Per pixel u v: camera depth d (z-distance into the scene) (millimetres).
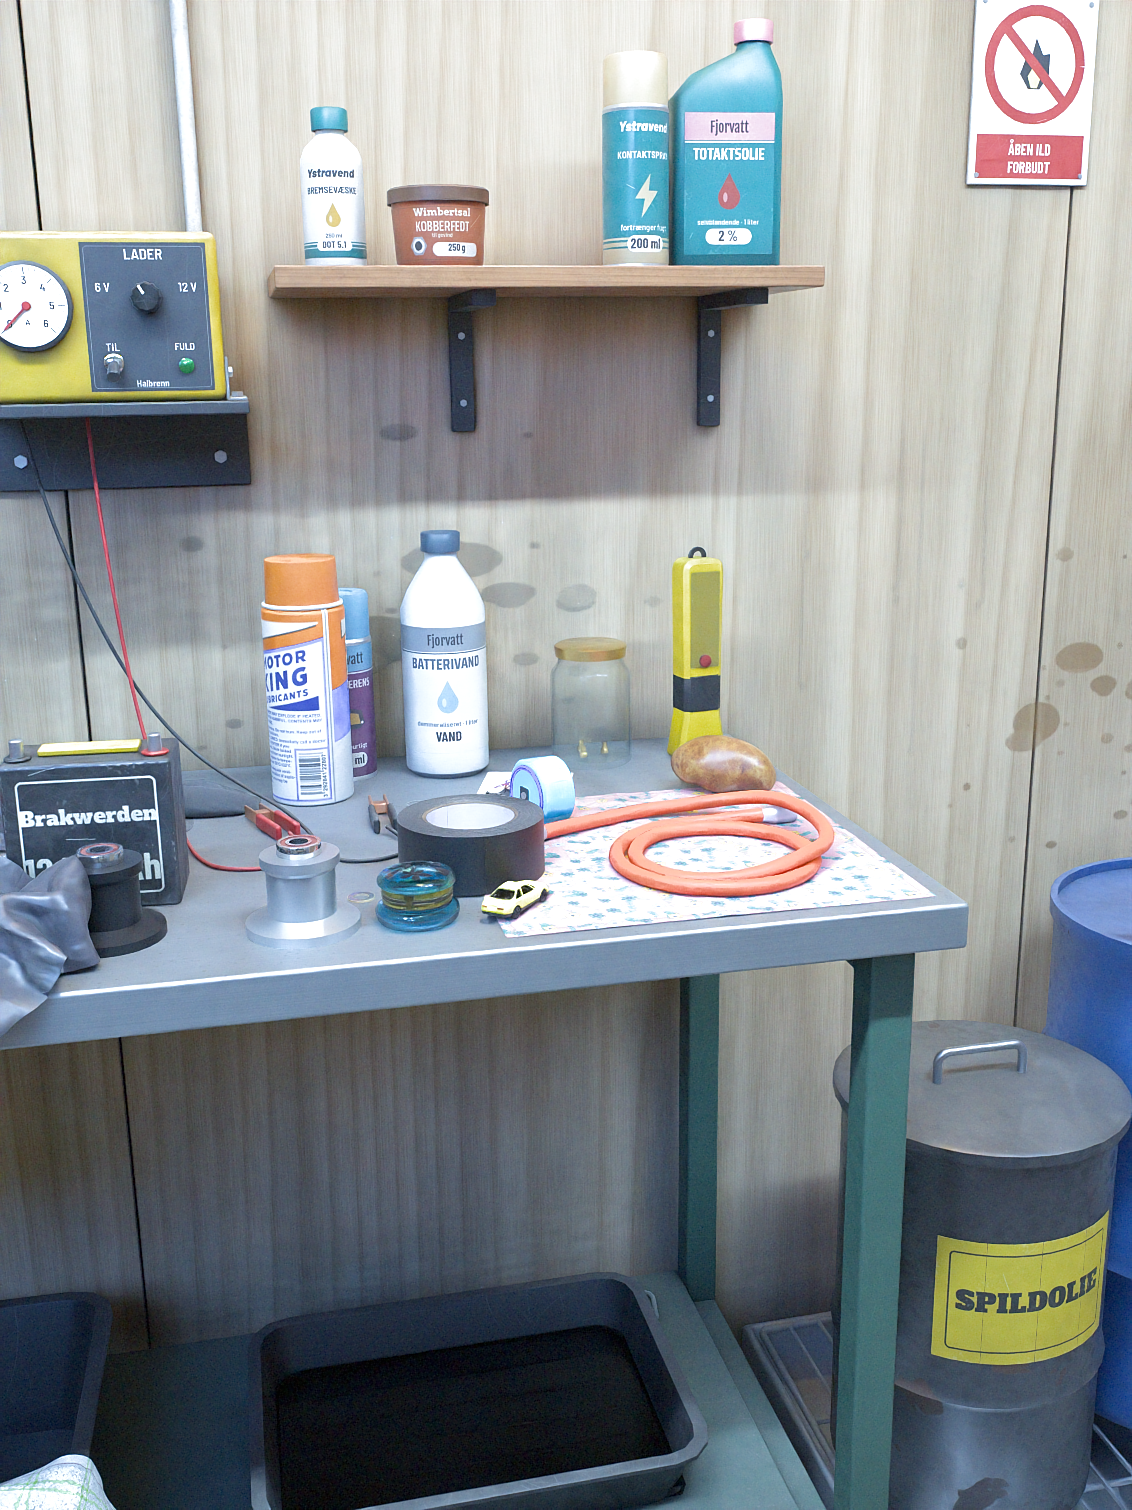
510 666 1684
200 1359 1729
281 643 1441
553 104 1546
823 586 1745
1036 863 1903
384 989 1095
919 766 1831
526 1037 1802
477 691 1563
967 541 1772
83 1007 1048
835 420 1699
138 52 1449
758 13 1570
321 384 1563
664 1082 1860
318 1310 1830
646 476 1665
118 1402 1659
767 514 1708
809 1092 1911
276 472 1575
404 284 1374
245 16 1462
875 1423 1335
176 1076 1714
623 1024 1827
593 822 1384
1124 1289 1698
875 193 1645
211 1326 1802
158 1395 1669
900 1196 1281
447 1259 1853
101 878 1103
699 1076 1781
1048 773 1874
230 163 1491
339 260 1423
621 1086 1848
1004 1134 1473
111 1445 1592
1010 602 1804
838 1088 1580
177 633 1592
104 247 1314
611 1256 1905
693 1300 1858
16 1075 1671
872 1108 1252
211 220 1500
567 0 1525
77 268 1314
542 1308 1741
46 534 1538
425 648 1535
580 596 1682
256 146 1493
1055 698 1850
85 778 1175
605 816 1393
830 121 1615
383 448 1593
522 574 1661
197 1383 1688
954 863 1876
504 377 1604
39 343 1310
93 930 1116
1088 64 1657
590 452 1644
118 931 1120
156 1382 1691
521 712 1700
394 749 1677
